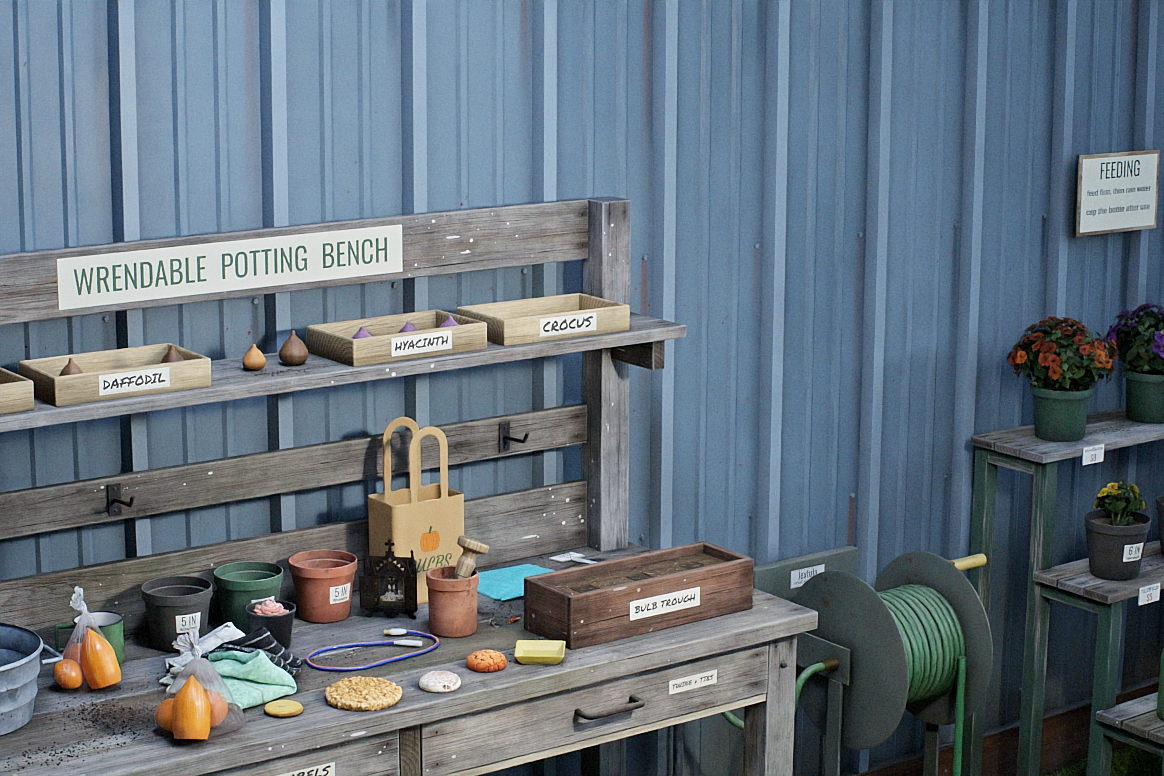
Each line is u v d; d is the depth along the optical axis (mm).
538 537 4599
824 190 5021
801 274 5025
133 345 4071
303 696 3785
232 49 4108
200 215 4133
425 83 4332
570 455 4738
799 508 5151
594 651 4024
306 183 4252
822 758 5339
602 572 4213
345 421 4399
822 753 5336
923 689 4847
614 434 4604
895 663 4696
